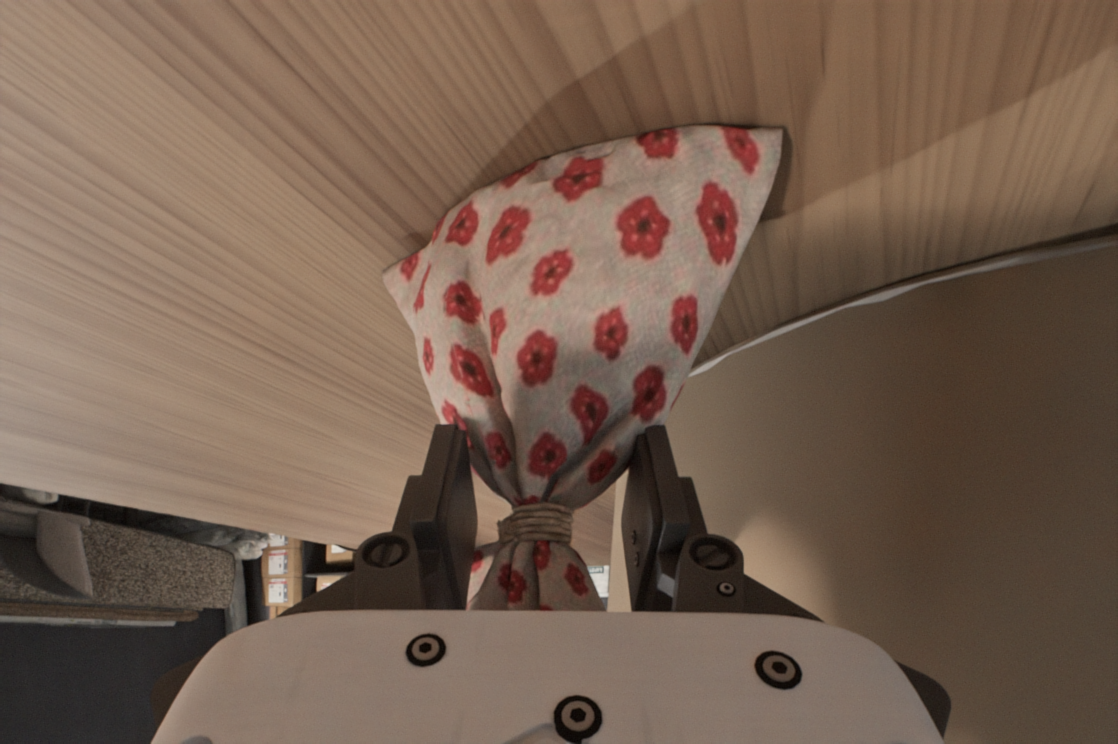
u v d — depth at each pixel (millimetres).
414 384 219
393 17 86
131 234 139
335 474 364
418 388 222
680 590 87
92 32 90
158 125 107
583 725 54
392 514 493
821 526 154
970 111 96
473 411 115
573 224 101
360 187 120
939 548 137
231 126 107
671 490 100
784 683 58
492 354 114
